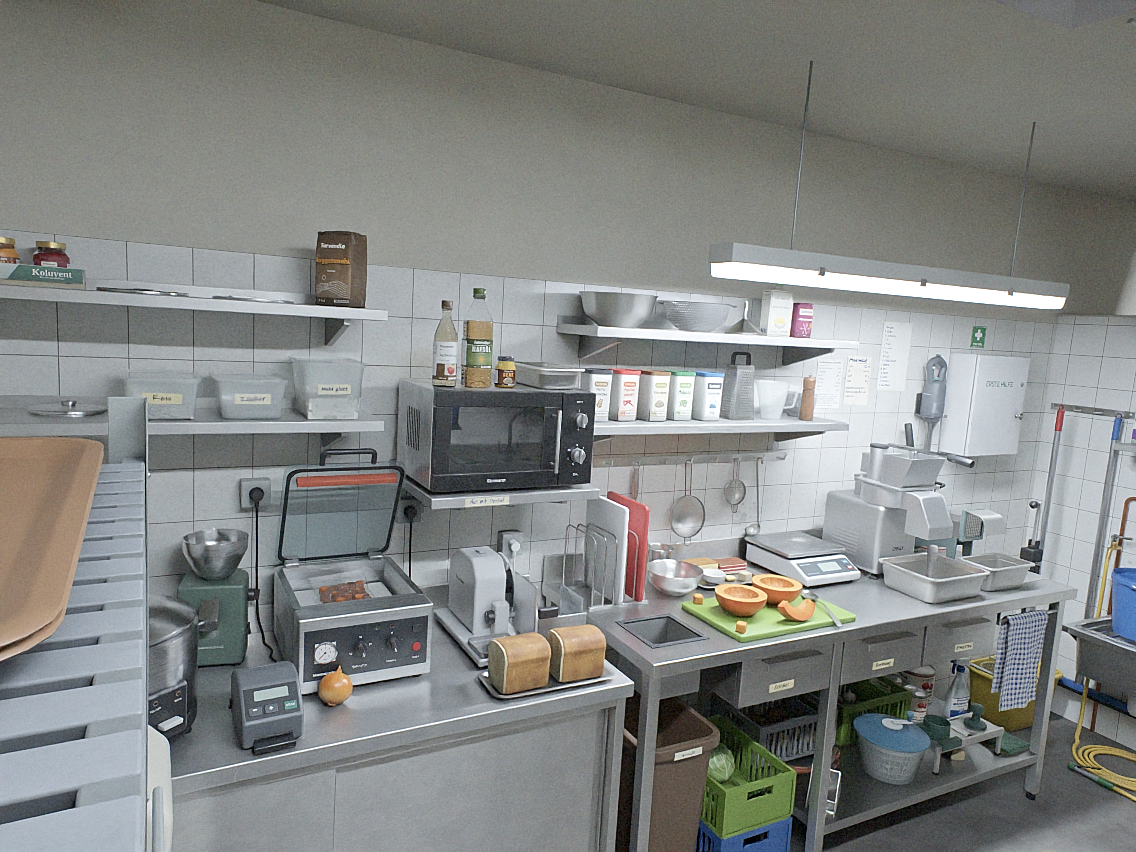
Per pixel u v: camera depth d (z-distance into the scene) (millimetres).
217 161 2099
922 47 2119
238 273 2161
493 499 2163
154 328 2086
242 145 2121
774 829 2616
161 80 2015
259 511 2279
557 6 1981
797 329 2948
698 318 2631
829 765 2607
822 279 2347
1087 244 3998
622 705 2156
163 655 1618
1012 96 2496
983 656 4103
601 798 2212
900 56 2193
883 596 2850
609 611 2523
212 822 1683
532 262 2571
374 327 2357
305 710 1880
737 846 2544
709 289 2929
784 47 2169
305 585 2297
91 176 1975
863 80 2410
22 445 728
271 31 2116
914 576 2830
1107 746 3693
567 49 2286
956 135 2990
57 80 1918
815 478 3339
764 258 2220
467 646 2220
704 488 3059
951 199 3480
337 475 2159
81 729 308
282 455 2286
